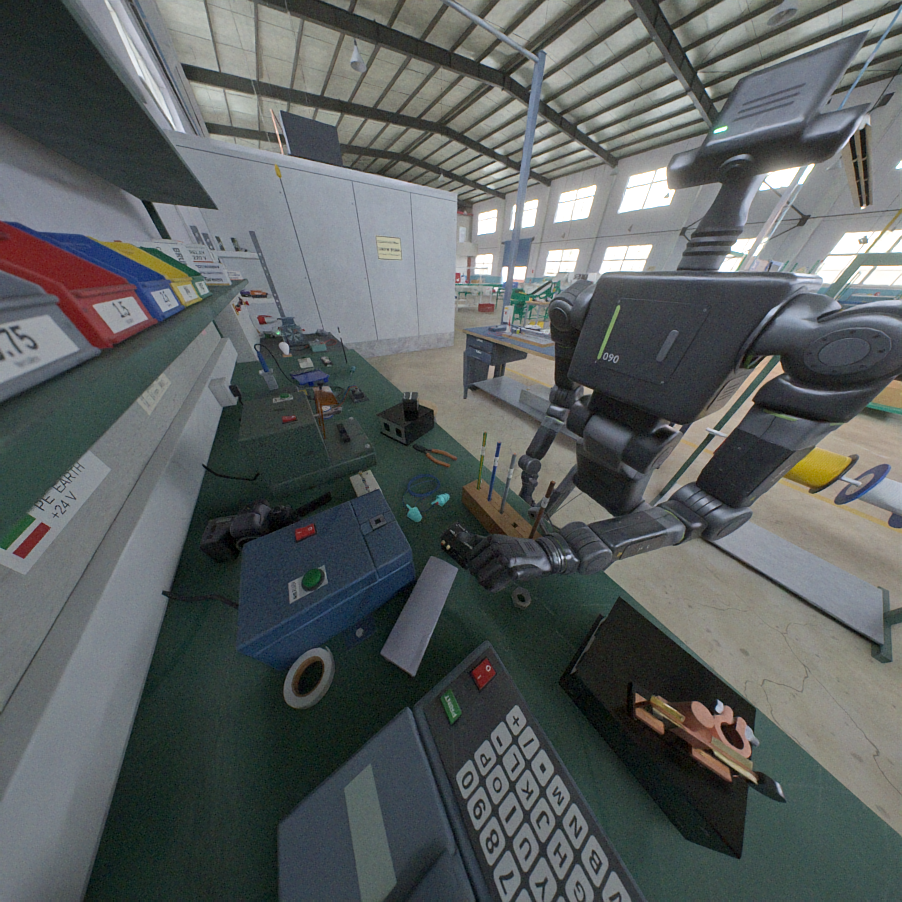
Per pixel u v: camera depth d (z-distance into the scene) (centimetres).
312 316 363.8
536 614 41.7
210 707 32.0
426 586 41.5
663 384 44.5
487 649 33.7
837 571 127.4
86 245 25.5
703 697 28.1
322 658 35.0
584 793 27.3
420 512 58.8
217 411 82.4
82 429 10.4
